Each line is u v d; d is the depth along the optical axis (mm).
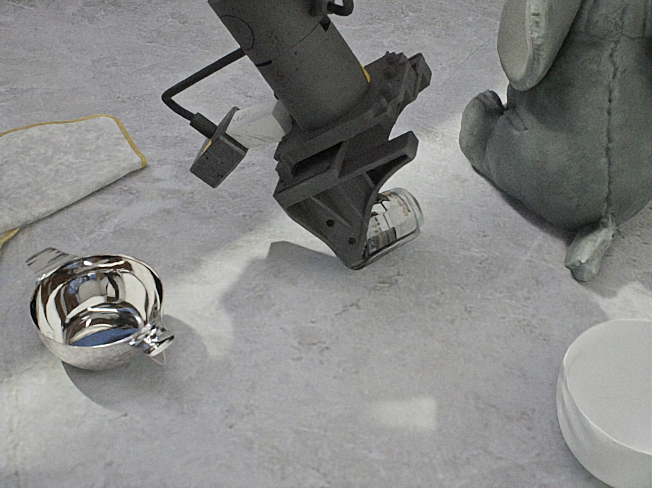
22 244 688
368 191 605
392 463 553
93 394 586
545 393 596
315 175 590
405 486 541
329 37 573
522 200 711
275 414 578
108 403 581
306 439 564
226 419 574
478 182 759
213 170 640
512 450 562
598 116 646
